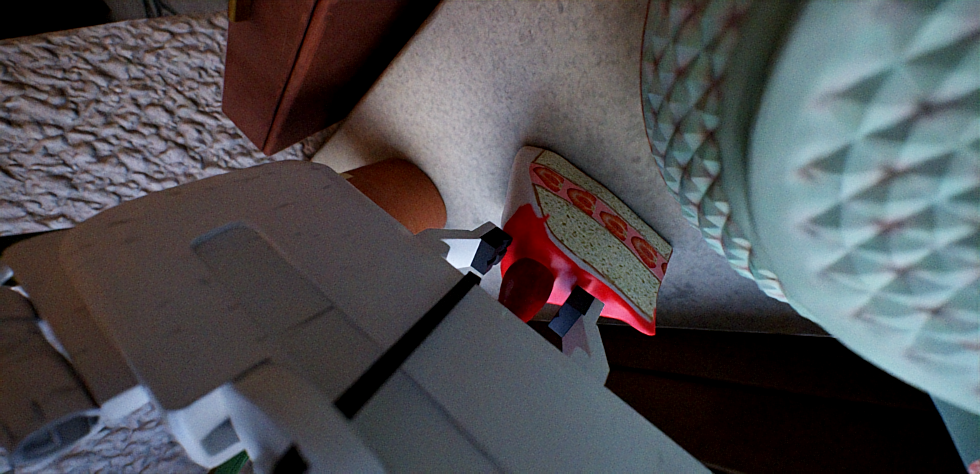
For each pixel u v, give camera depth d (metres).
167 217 0.088
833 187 0.051
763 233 0.062
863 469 0.127
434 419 0.076
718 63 0.064
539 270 0.144
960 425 0.082
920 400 0.131
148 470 0.294
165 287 0.074
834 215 0.053
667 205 0.173
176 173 0.341
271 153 0.321
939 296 0.050
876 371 0.146
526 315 0.136
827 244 0.056
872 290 0.056
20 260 0.080
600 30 0.143
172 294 0.073
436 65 0.200
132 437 0.292
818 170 0.051
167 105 0.345
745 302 0.182
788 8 0.051
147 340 0.066
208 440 0.081
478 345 0.092
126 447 0.289
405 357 0.073
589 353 0.115
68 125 0.297
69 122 0.298
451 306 0.094
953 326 0.051
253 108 0.272
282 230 0.098
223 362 0.067
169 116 0.344
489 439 0.074
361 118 0.273
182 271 0.078
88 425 0.069
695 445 0.163
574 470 0.076
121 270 0.074
